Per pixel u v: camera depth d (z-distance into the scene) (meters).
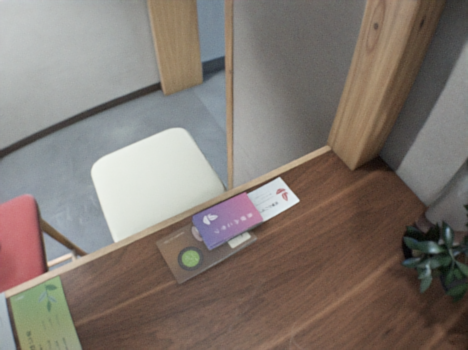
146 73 2.014
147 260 0.428
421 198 0.490
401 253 0.432
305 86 0.679
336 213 0.477
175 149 0.917
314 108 0.685
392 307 0.382
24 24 1.305
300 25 0.596
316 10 0.532
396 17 0.314
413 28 0.307
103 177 0.855
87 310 0.377
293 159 0.874
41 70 1.565
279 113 0.838
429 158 0.443
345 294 0.398
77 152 1.812
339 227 0.462
